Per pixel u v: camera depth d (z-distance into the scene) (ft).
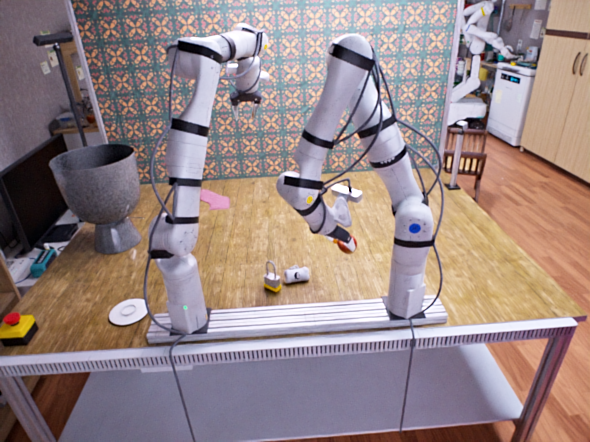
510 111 15.222
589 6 11.183
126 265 4.792
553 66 12.827
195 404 5.100
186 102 6.353
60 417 5.850
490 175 13.109
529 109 14.201
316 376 5.417
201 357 3.587
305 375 5.439
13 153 7.874
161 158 6.772
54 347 3.654
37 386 6.355
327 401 5.070
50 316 4.032
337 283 4.338
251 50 3.732
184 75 3.054
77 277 4.611
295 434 4.694
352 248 3.838
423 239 3.262
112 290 4.374
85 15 5.679
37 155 7.253
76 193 4.443
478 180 10.431
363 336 3.655
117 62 6.007
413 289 3.520
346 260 4.713
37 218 7.105
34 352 3.607
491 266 4.497
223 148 6.752
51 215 7.579
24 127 8.310
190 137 3.015
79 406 5.123
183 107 6.388
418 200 3.316
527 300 3.974
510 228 10.109
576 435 5.305
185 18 5.779
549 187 12.144
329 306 3.892
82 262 4.884
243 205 6.098
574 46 11.877
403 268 3.432
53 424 5.751
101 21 5.729
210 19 5.805
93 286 4.450
